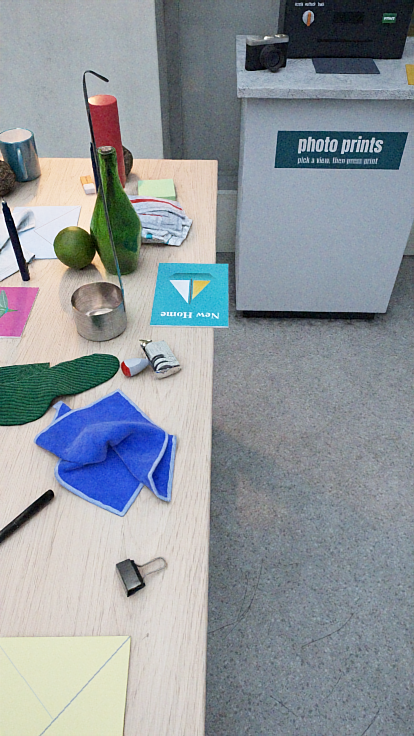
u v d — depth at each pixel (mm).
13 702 504
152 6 1644
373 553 1554
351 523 1619
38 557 604
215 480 1720
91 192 1164
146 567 596
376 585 1491
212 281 948
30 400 756
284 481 1718
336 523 1619
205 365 811
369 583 1494
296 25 1654
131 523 633
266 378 2025
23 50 1738
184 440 715
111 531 626
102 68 1771
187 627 553
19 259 918
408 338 2180
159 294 922
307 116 1651
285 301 2162
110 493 657
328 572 1515
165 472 678
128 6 1646
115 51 1734
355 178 1789
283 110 1640
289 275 2072
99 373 793
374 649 1378
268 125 1673
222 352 2121
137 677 521
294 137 1697
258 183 1809
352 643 1387
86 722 493
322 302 2161
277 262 2031
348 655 1368
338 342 2162
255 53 1610
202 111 2344
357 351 2127
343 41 1681
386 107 1627
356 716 1276
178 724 495
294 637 1397
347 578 1504
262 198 1847
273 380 2019
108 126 998
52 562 600
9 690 511
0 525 630
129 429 680
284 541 1579
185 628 552
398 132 1679
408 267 2513
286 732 1254
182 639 545
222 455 1786
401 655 1368
